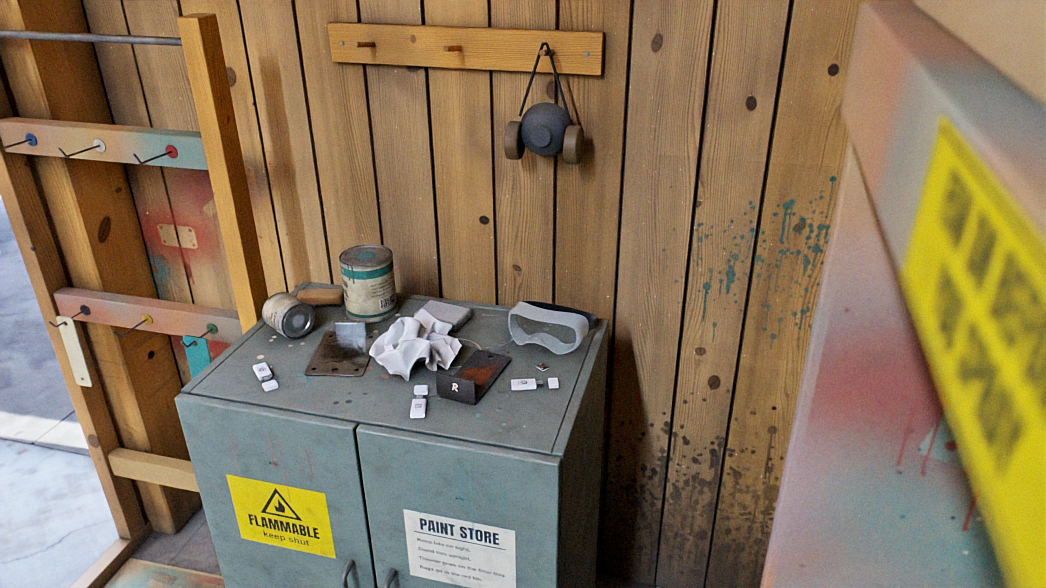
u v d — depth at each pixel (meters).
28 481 2.504
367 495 1.333
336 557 1.433
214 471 1.412
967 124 0.268
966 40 0.388
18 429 2.740
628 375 1.823
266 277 1.976
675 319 1.722
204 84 1.461
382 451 1.274
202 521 2.340
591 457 1.559
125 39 1.487
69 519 2.352
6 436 2.705
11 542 2.271
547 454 1.213
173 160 1.573
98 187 1.851
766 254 1.597
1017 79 0.312
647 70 1.490
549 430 1.258
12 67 1.658
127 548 2.203
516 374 1.402
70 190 1.777
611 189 1.620
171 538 2.280
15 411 2.834
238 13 1.660
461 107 1.625
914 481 0.697
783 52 1.434
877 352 0.648
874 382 0.662
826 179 1.496
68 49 1.722
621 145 1.571
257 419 1.318
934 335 0.271
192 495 2.345
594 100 1.543
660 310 1.722
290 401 1.334
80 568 2.183
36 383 2.993
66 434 2.713
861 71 0.496
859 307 0.635
